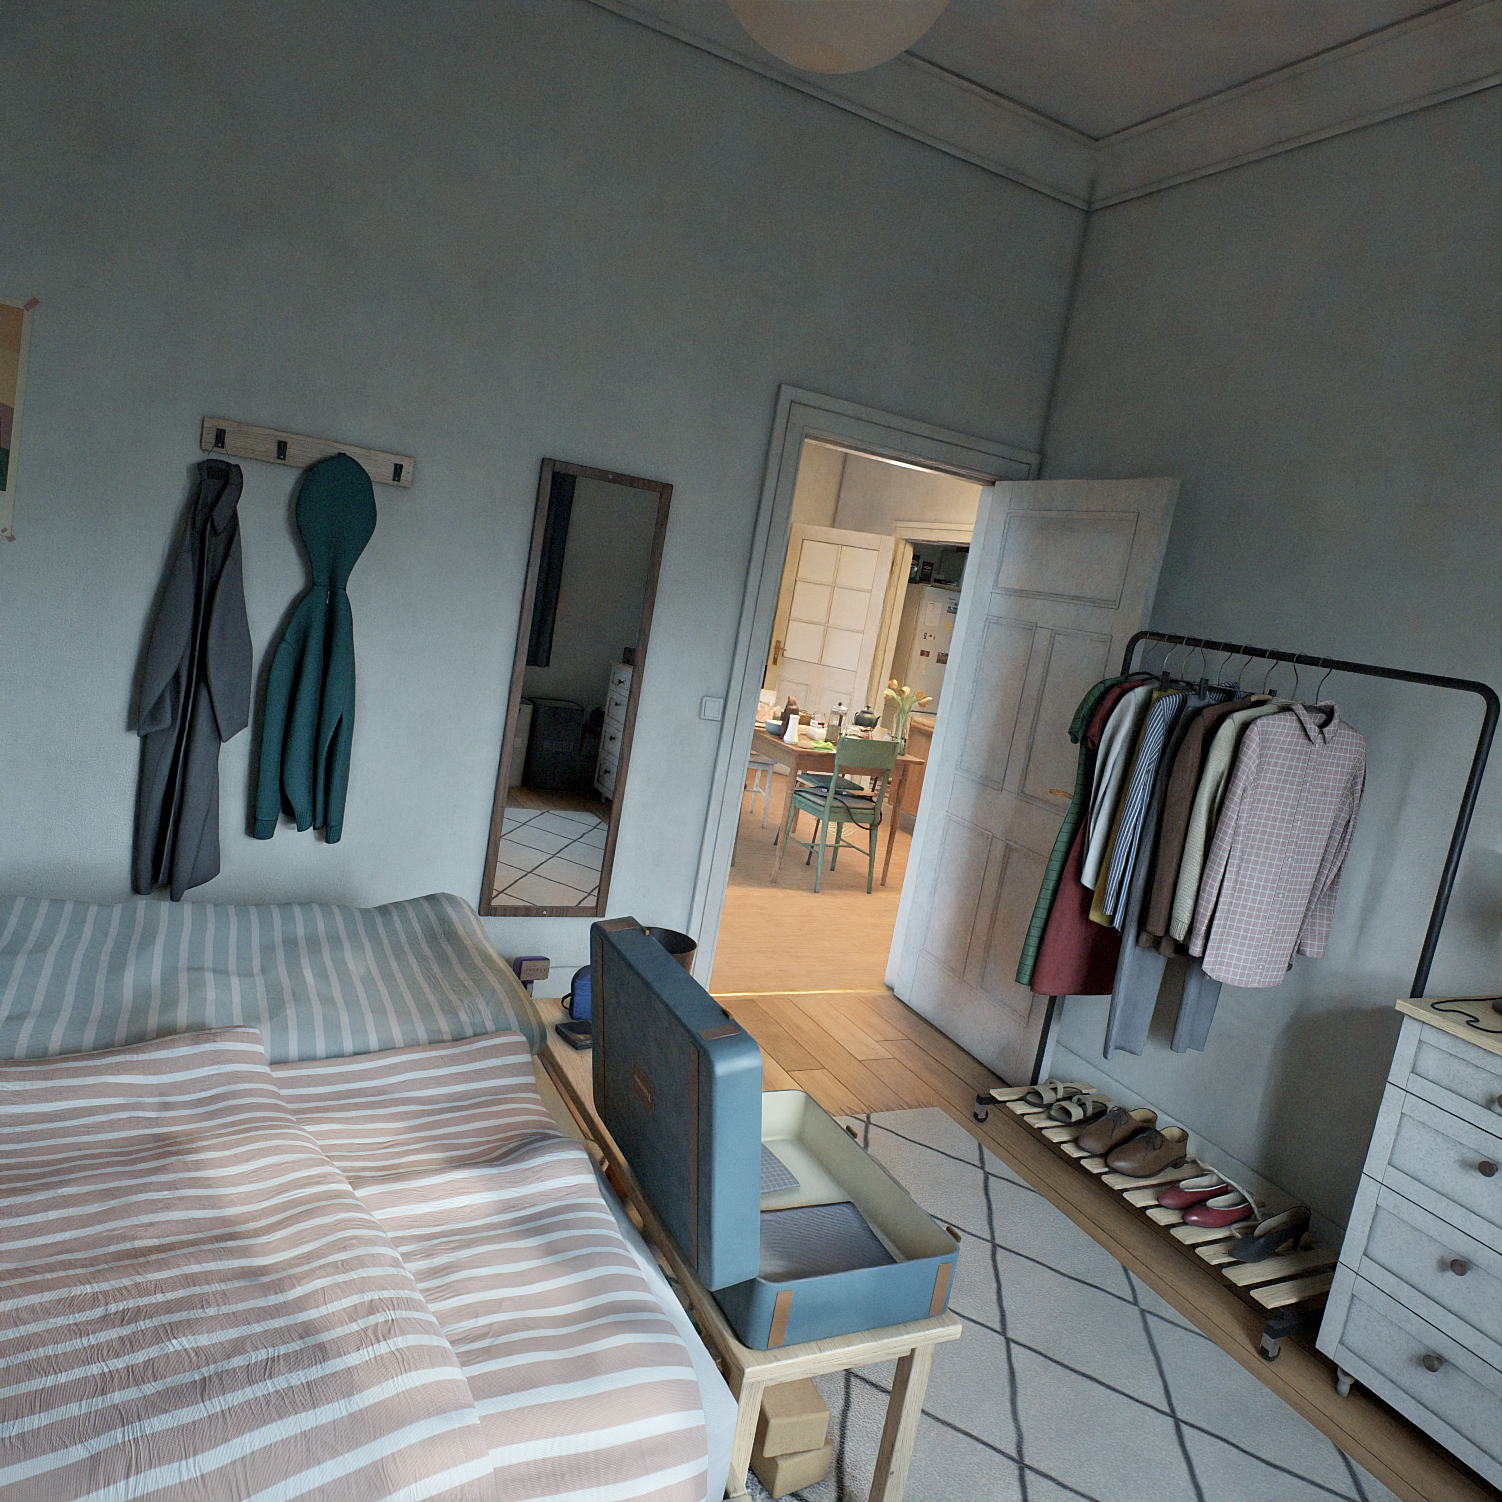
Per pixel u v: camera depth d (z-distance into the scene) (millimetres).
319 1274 1317
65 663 2932
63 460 2838
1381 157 3067
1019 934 3788
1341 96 3153
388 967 2290
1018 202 3954
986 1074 3829
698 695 3786
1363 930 2917
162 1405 1098
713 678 3798
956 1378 2267
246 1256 1342
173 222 2839
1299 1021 3057
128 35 2720
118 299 2821
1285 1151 3060
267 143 2896
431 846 3477
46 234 2728
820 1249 1862
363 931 2478
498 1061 1940
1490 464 2733
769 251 3574
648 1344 1361
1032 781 3803
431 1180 1599
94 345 2818
